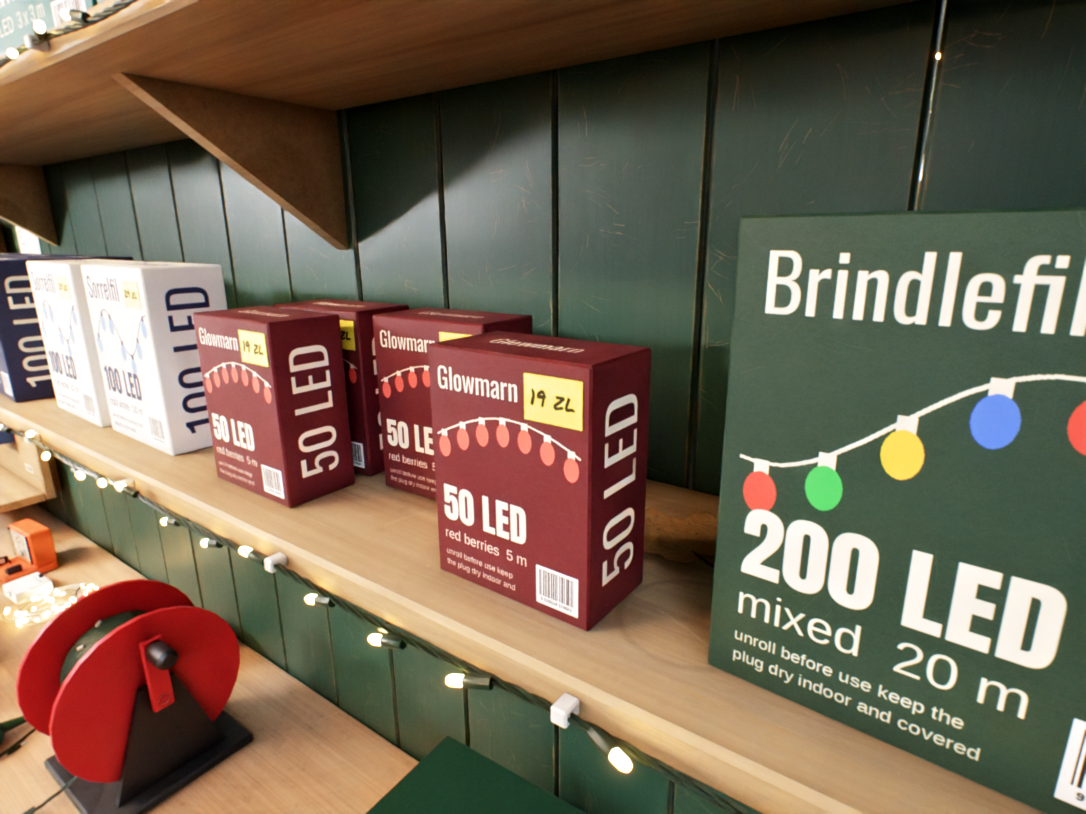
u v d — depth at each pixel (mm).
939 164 335
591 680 264
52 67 438
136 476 498
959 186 332
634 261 451
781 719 242
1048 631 190
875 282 200
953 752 215
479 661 296
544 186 482
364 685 800
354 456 492
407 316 425
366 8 328
